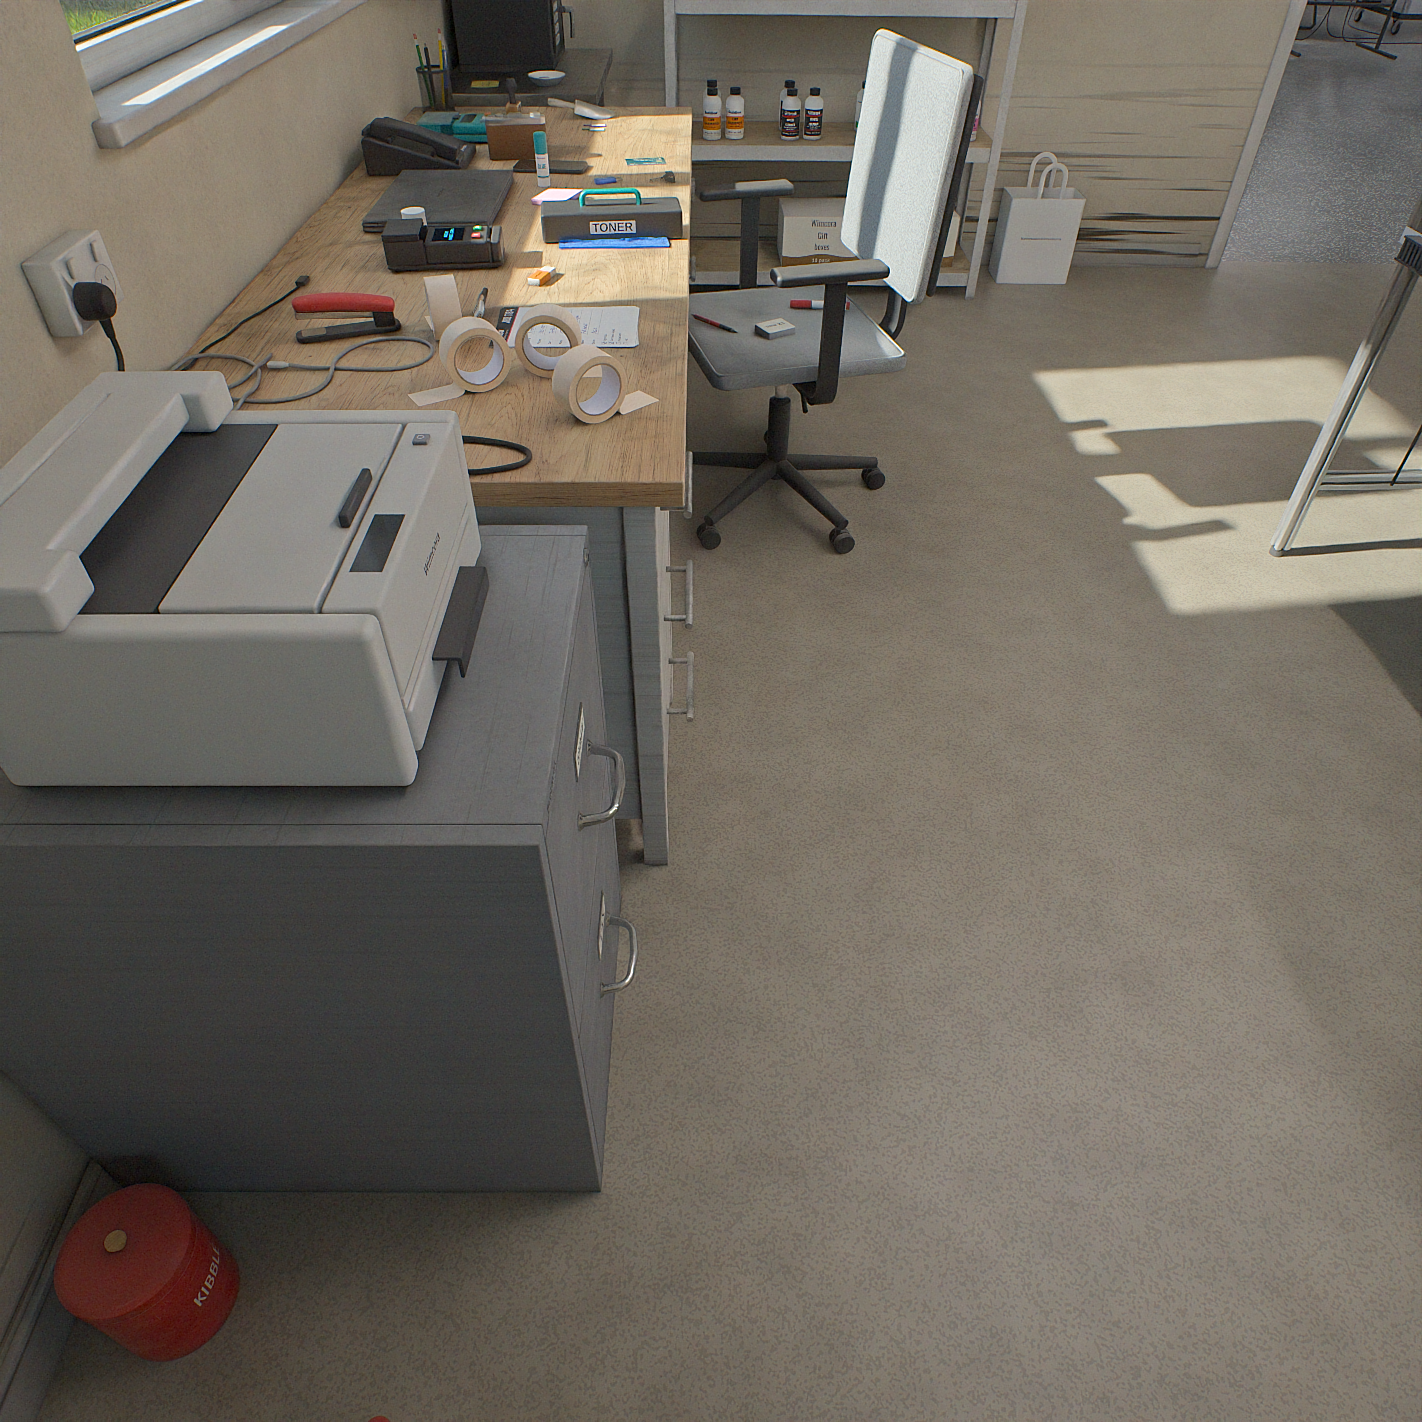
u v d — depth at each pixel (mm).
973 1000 1479
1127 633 2130
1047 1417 1094
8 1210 1060
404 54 2498
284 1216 1246
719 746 1869
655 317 1497
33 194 1101
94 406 884
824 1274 1202
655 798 1545
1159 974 1513
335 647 715
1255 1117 1348
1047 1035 1437
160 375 928
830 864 1666
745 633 2120
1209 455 2712
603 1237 1232
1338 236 4119
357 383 1325
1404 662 2066
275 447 908
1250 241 4053
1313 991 1492
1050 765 1838
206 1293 1106
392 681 761
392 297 1552
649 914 1589
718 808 1755
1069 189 3568
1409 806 1769
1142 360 3169
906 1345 1146
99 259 1159
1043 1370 1128
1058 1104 1361
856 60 3338
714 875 1647
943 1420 1092
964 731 1904
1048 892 1626
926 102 1872
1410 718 1939
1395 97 6183
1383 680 2023
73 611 713
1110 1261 1214
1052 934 1566
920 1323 1163
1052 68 3356
